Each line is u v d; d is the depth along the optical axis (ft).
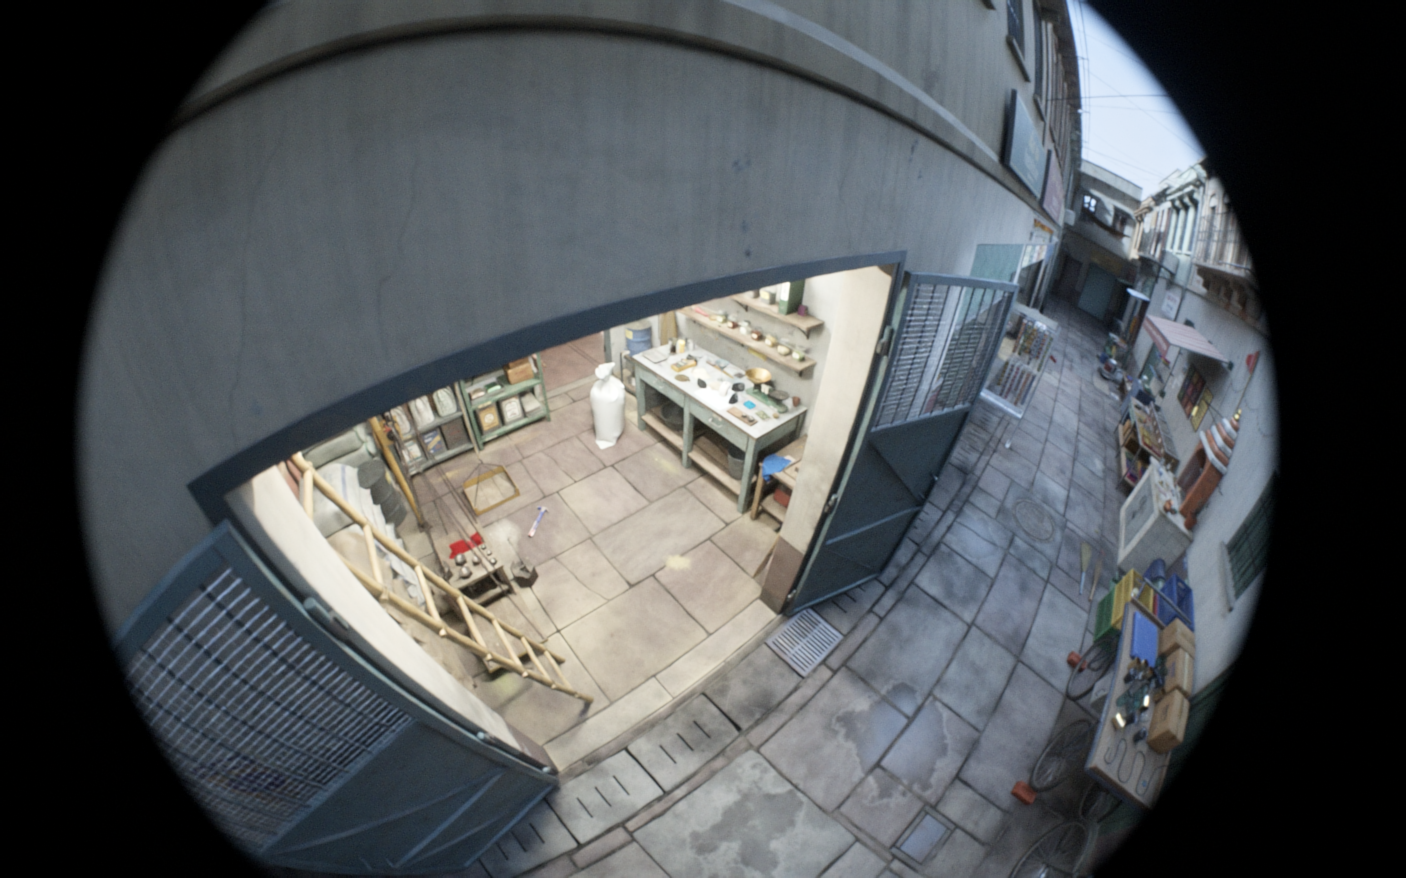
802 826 5.317
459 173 1.347
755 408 10.710
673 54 1.530
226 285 0.873
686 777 6.271
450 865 3.739
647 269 2.246
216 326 0.906
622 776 6.238
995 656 7.631
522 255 1.750
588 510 11.598
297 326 1.197
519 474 12.615
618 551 10.548
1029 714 6.161
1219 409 5.924
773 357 10.080
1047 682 6.681
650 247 2.176
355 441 9.788
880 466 6.478
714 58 1.656
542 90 1.327
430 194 1.320
